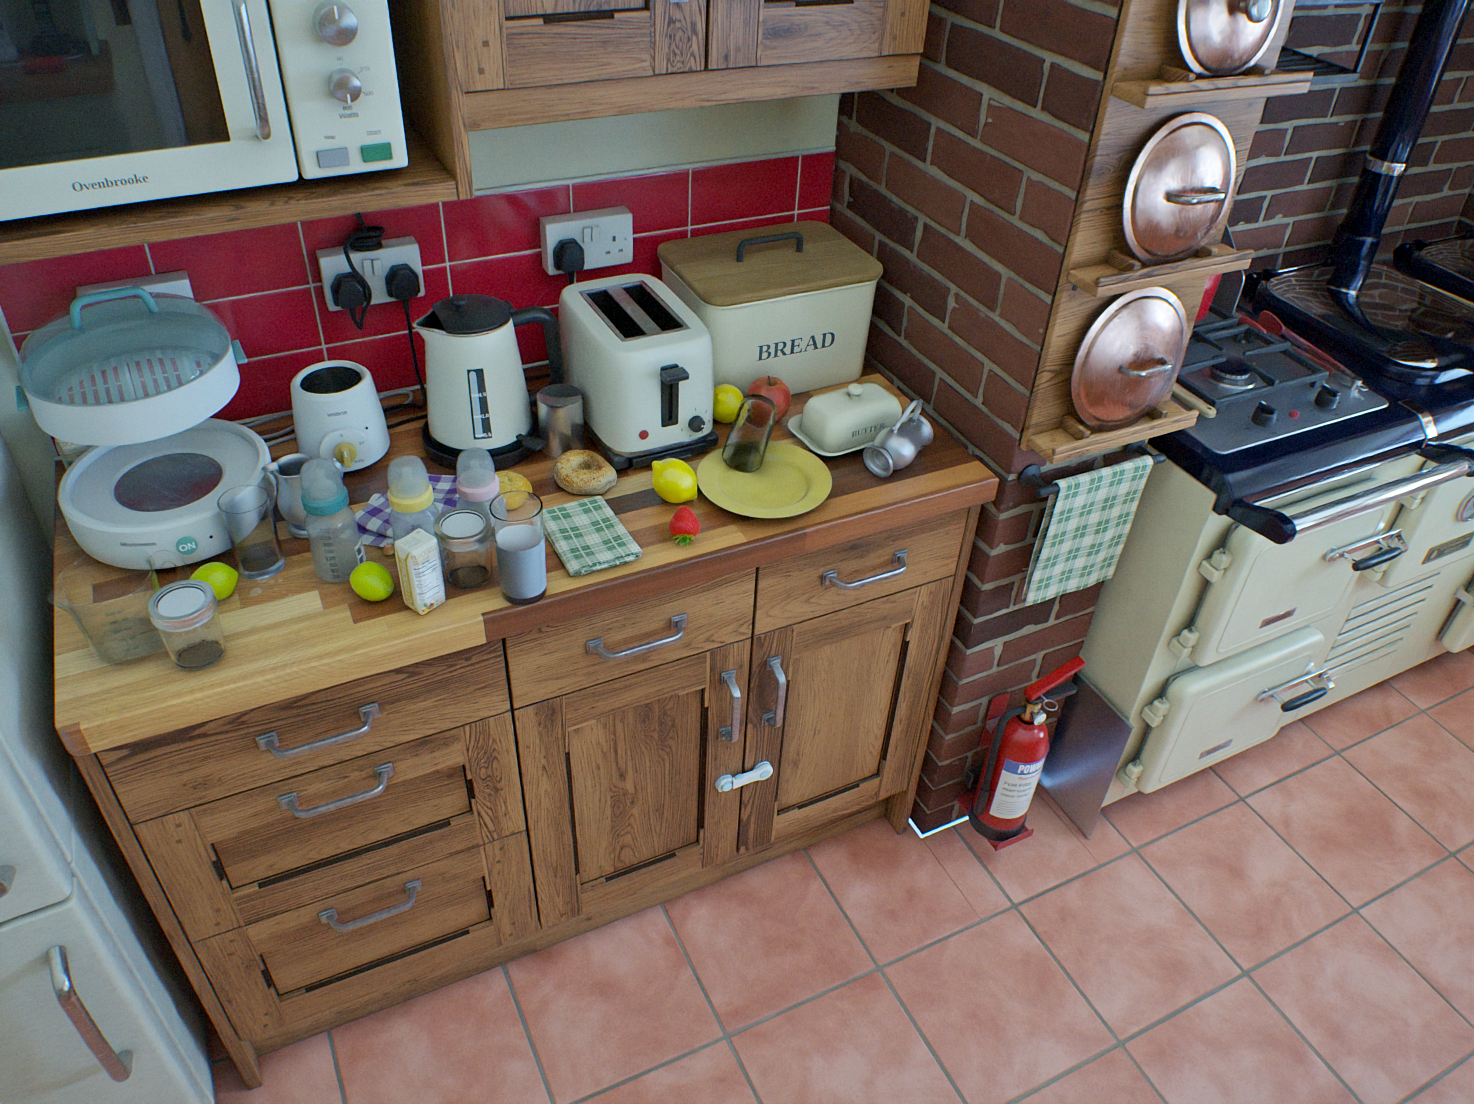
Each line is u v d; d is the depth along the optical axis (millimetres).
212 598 1247
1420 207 2627
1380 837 2290
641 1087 1815
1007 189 1523
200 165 1093
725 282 1695
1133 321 1534
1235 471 1723
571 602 1424
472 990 1936
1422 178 2563
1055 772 2305
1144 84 1304
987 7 1462
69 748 1214
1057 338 1526
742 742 1815
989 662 1970
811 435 1712
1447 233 2611
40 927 1234
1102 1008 1962
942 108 1607
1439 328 2055
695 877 2097
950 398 1775
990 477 1671
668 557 1484
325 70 1094
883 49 1458
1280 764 2443
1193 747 2140
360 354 1723
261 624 1344
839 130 1873
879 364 1953
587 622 1493
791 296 1706
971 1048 1894
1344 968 2040
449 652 1381
